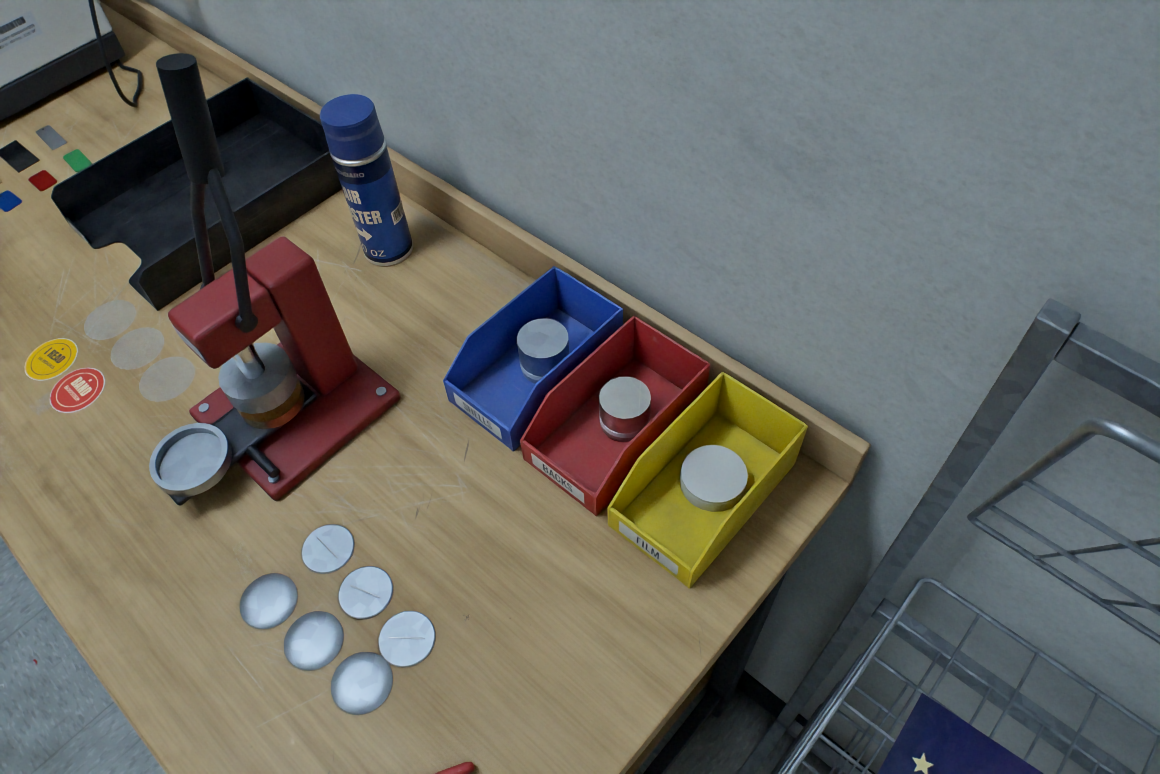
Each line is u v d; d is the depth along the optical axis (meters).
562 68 0.775
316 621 0.763
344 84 1.106
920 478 0.794
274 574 0.794
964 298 0.621
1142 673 0.742
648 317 0.902
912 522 0.758
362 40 0.997
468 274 1.036
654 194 0.802
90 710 1.570
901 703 1.132
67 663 1.629
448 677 0.731
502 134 0.918
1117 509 0.642
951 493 0.693
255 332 0.773
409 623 0.760
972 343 0.643
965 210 0.571
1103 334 0.518
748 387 0.852
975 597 0.853
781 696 1.442
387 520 0.829
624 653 0.739
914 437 0.762
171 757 0.693
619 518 0.782
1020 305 0.588
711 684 1.406
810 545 1.028
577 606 0.767
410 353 0.961
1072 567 0.721
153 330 0.999
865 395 0.774
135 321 1.009
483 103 0.905
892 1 0.510
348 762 0.688
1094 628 0.751
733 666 1.269
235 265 0.703
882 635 0.739
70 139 1.254
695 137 0.712
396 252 1.039
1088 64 0.451
